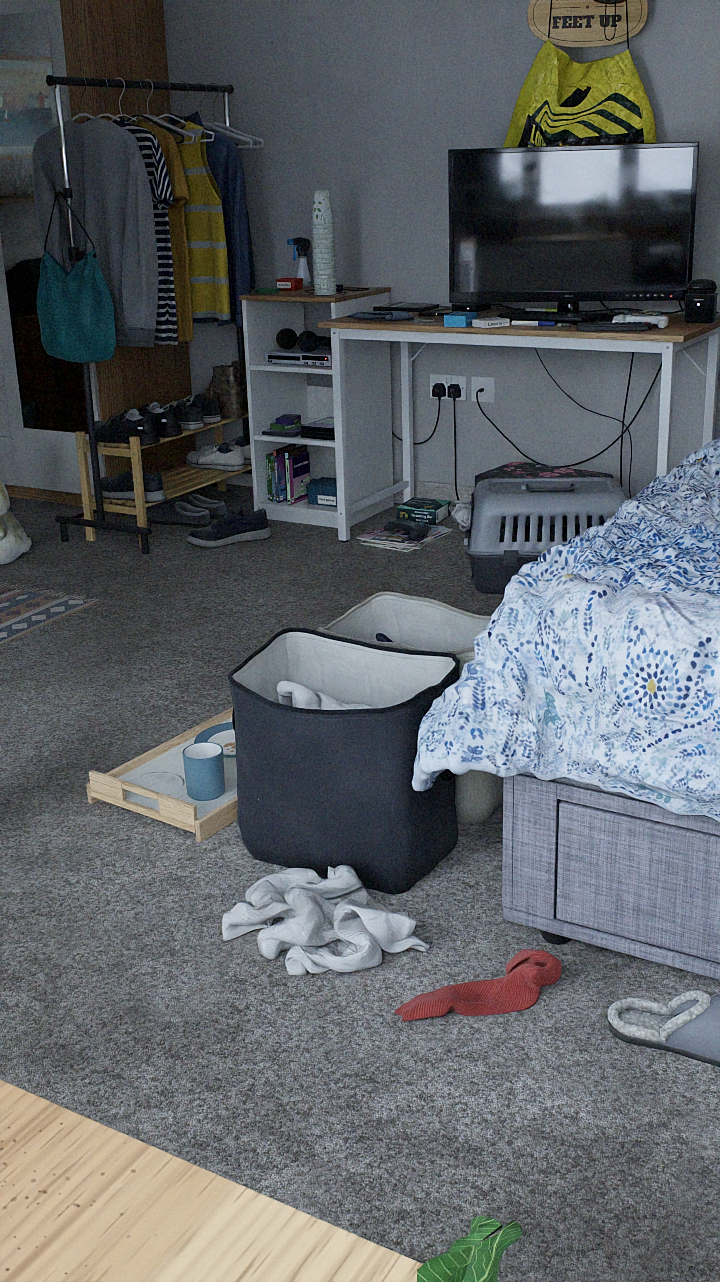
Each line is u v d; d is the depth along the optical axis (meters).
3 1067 1.853
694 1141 1.671
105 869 2.372
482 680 1.876
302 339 4.416
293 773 2.251
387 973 2.041
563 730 1.858
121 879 2.337
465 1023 1.916
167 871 2.359
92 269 4.012
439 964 2.060
